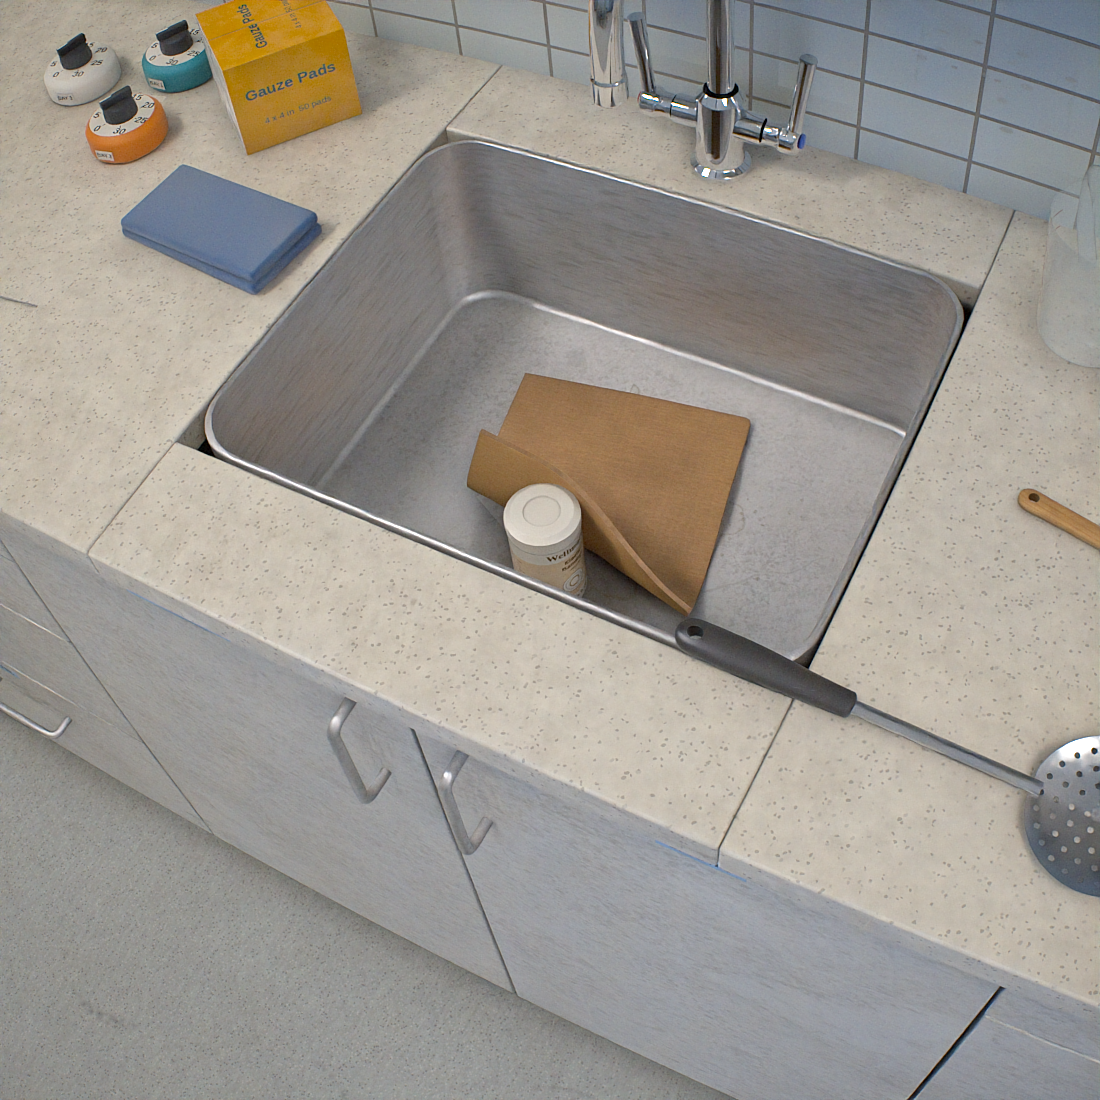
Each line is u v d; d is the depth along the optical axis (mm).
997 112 1015
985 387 975
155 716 1346
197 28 1341
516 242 1265
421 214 1204
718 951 1037
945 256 1056
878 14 1000
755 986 1066
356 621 904
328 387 1171
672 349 1275
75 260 1141
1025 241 1061
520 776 857
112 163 1216
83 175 1212
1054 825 777
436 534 1177
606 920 1114
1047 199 1056
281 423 1124
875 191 1105
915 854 778
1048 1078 923
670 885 964
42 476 1001
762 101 1132
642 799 815
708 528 1148
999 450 942
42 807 1849
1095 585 872
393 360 1259
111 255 1140
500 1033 1625
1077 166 1014
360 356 1202
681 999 1208
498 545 1165
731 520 1161
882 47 1023
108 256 1139
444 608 904
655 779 822
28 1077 1618
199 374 1046
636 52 1075
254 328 1069
